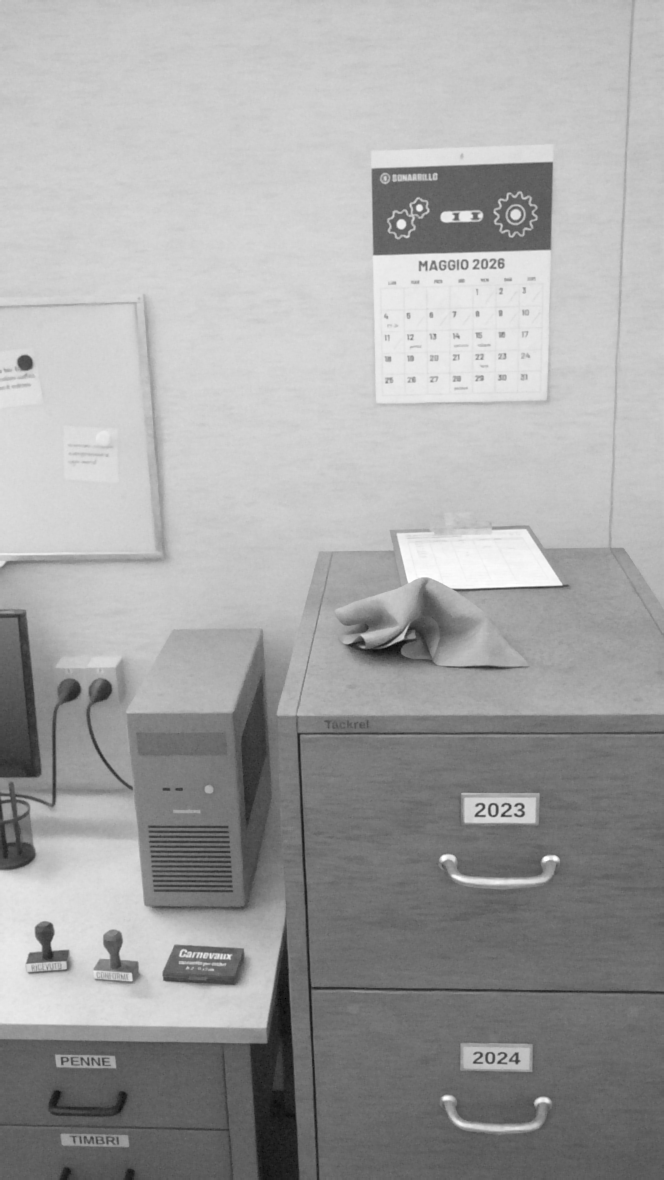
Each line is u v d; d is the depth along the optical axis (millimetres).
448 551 1755
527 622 1452
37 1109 1734
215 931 1827
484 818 1225
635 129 1875
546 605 1512
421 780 1219
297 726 1210
